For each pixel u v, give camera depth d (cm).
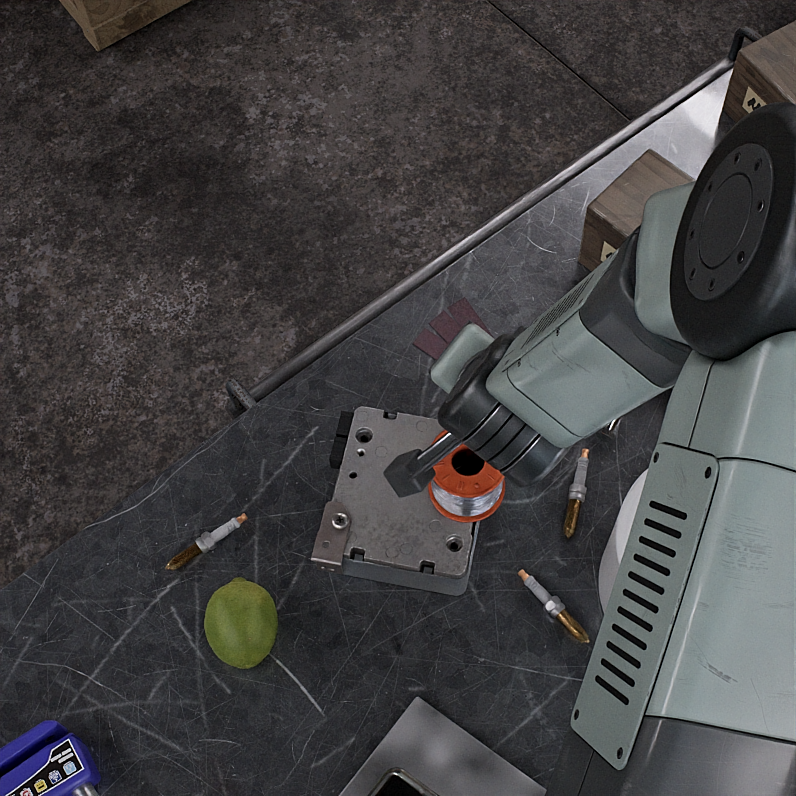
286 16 239.5
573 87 229.6
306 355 117.9
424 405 105.3
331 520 95.3
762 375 41.5
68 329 209.1
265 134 226.3
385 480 96.9
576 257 111.5
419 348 107.8
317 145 224.8
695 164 115.9
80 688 95.2
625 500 89.9
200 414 201.3
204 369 204.9
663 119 118.4
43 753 89.6
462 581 94.6
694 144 117.0
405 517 95.5
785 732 42.5
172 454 198.3
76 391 203.7
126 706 94.5
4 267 215.1
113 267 214.3
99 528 101.1
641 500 47.1
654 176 104.5
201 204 219.7
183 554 98.8
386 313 109.4
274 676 95.4
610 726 44.0
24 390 204.1
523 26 236.8
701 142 117.1
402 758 91.4
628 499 89.9
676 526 43.7
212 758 92.6
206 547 99.0
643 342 56.4
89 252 215.9
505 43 234.9
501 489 94.7
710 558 41.6
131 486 196.0
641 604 44.6
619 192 103.8
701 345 44.3
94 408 202.3
